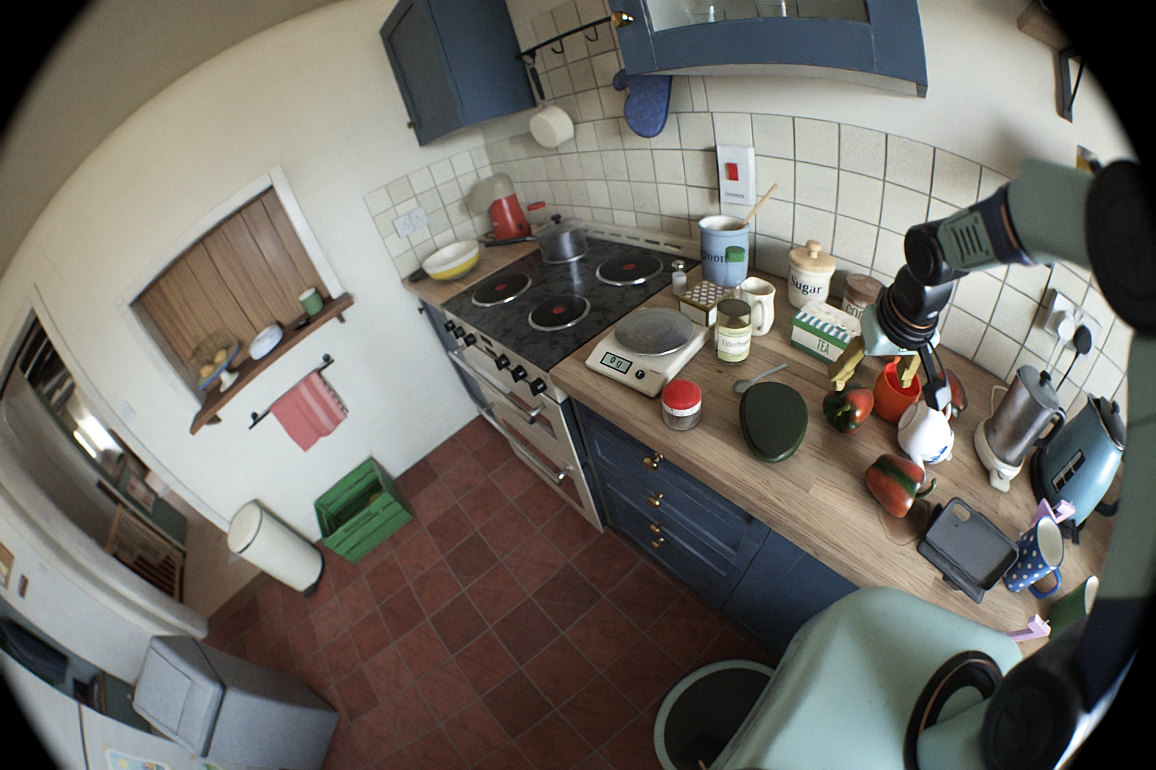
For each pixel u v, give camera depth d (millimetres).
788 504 422
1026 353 306
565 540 1424
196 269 900
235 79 564
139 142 401
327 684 1072
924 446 346
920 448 352
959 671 98
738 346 586
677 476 669
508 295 1024
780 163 604
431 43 708
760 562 590
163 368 842
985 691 70
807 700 147
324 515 1580
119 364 678
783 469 460
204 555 1732
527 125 1118
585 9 601
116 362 664
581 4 592
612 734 850
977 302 383
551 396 832
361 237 1256
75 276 390
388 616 1305
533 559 1394
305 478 1509
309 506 1575
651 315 714
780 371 589
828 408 467
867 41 170
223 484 1198
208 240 890
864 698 129
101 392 627
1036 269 220
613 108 820
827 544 365
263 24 466
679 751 642
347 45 770
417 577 1427
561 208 1307
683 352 633
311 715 827
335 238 1185
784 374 582
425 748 871
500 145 1299
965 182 285
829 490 414
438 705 1002
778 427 459
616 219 1133
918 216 417
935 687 103
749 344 599
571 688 998
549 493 1606
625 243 1127
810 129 493
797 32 230
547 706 963
